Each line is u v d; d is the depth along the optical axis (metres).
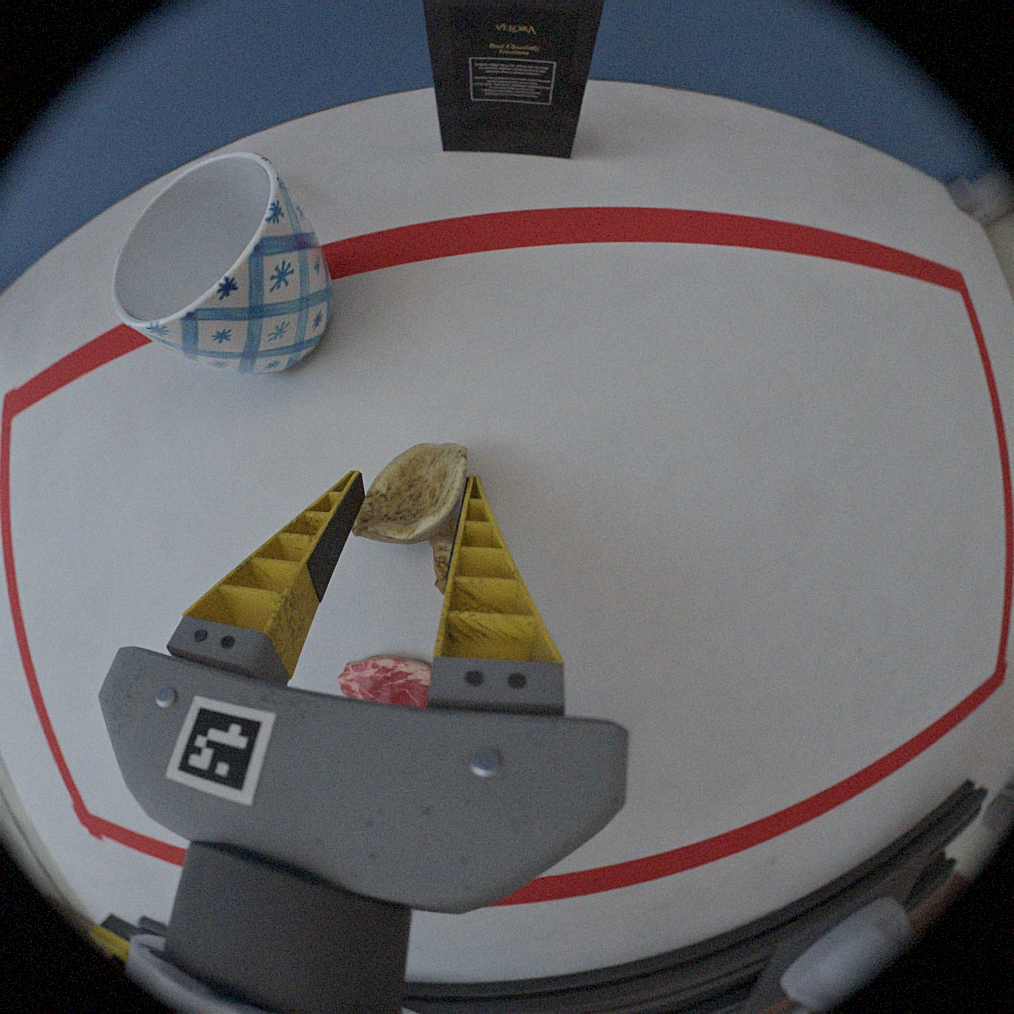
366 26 0.155
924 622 0.220
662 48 0.187
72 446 0.214
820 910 0.184
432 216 0.222
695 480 0.219
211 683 0.085
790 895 0.211
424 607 0.215
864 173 0.232
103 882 0.198
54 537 0.212
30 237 0.184
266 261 0.130
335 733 0.080
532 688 0.101
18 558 0.210
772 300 0.224
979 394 0.227
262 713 0.081
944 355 0.227
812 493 0.221
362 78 0.203
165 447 0.215
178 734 0.072
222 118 0.194
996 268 0.236
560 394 0.220
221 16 0.103
